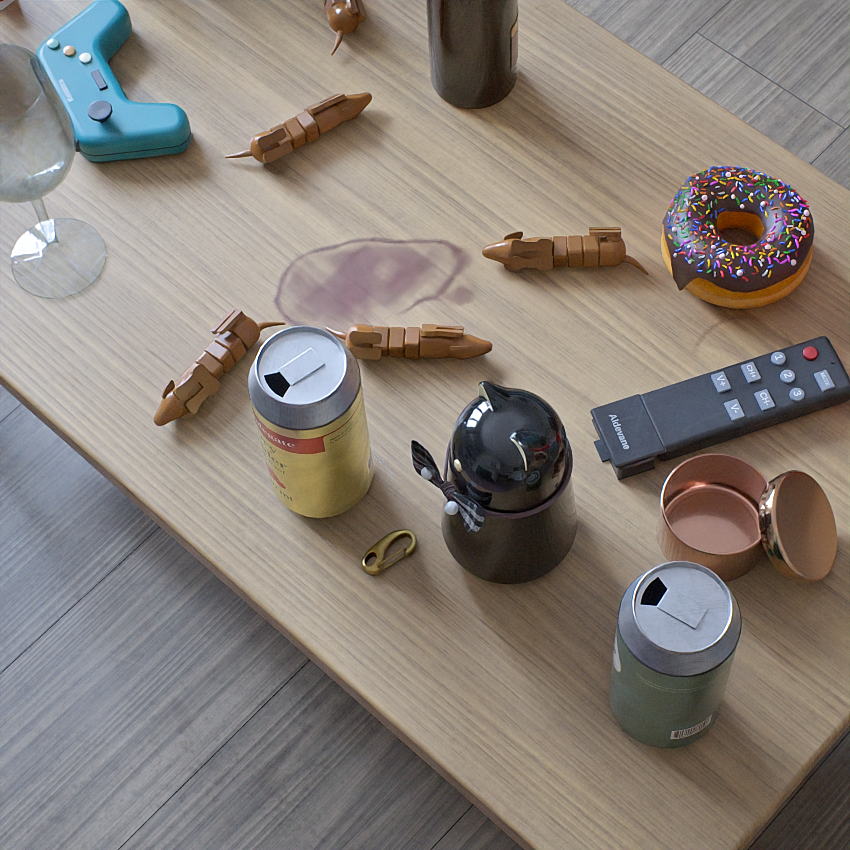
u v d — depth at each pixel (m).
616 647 1.044
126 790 1.575
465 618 1.163
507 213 1.309
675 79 1.359
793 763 1.110
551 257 1.269
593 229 1.274
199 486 1.215
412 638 1.158
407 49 1.383
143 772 1.582
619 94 1.355
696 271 1.231
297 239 1.305
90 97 1.338
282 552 1.190
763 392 1.207
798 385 1.211
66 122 1.333
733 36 1.938
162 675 1.624
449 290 1.280
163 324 1.276
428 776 1.570
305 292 1.284
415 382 1.246
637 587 1.009
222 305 1.282
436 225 1.306
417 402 1.239
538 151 1.333
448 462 1.117
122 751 1.592
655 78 1.361
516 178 1.323
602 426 1.203
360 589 1.175
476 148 1.337
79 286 1.294
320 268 1.293
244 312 1.278
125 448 1.231
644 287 1.275
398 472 1.214
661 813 1.098
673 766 1.112
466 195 1.317
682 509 1.192
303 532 1.196
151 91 1.374
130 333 1.274
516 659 1.148
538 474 1.066
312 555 1.188
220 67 1.382
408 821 1.552
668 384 1.237
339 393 1.082
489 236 1.300
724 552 1.129
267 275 1.292
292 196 1.323
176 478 1.219
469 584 1.174
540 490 1.078
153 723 1.603
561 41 1.381
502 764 1.117
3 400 1.764
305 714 1.601
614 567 1.175
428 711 1.135
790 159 1.321
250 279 1.291
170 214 1.320
